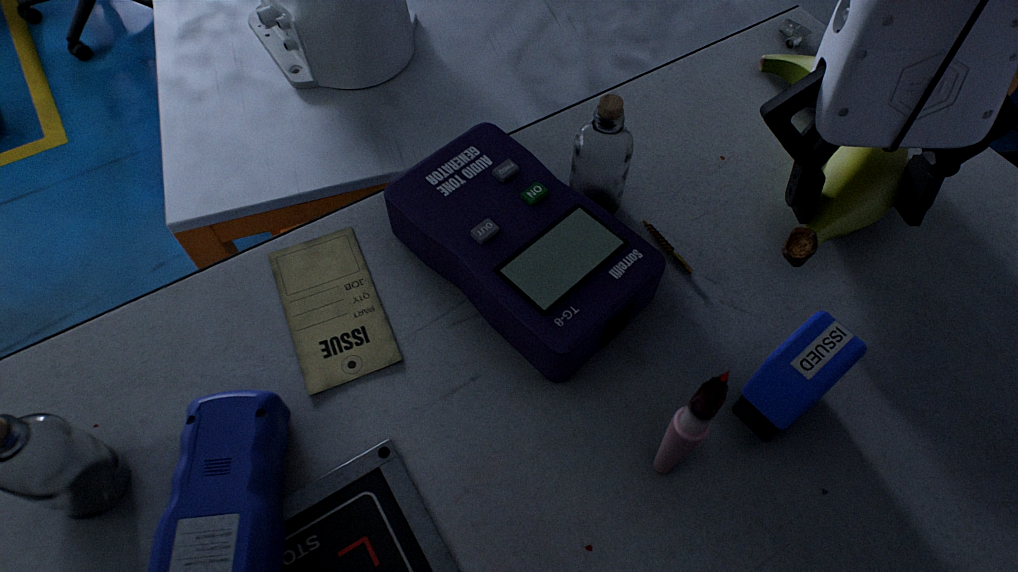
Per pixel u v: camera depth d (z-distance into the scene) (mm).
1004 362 427
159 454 387
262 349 425
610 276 404
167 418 399
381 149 733
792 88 414
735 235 479
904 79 376
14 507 370
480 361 422
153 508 371
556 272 402
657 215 488
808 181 444
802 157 433
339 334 431
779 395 354
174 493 342
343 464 385
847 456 392
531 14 865
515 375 417
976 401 412
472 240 418
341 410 403
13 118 1763
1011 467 390
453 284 448
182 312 439
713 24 859
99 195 1625
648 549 362
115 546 360
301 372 416
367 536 361
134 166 1678
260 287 450
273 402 374
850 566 359
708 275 460
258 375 415
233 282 452
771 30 606
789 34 591
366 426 398
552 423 401
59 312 1447
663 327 437
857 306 448
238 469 348
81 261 1520
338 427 397
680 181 506
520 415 403
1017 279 461
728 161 518
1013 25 357
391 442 393
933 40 361
